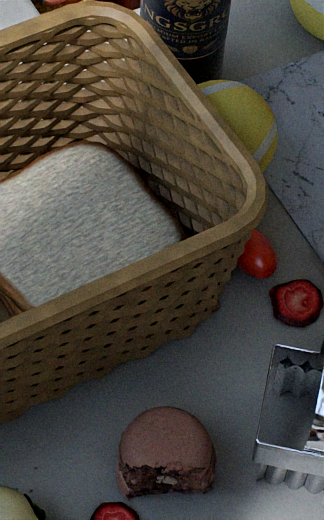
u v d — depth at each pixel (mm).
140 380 814
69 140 887
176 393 811
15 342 702
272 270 845
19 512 722
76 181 834
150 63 819
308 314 841
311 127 925
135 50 821
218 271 769
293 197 892
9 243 807
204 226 826
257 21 974
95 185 834
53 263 802
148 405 805
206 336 833
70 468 780
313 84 945
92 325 748
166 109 819
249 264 843
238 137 840
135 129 852
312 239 876
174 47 879
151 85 824
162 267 727
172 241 817
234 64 951
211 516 771
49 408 799
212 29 873
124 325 769
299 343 836
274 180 898
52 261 802
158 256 727
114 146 883
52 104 856
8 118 847
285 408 811
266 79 944
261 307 847
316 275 863
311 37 970
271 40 966
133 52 823
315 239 876
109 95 861
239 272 860
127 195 832
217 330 836
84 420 797
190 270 755
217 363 824
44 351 738
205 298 792
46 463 781
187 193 829
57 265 801
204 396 811
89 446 788
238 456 792
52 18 812
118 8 820
